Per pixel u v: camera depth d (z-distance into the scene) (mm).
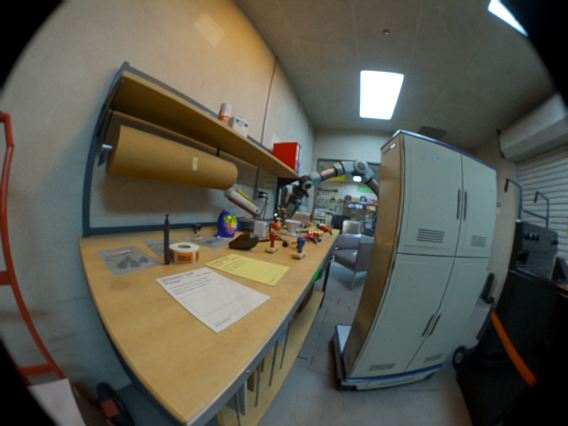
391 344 574
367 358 597
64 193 276
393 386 583
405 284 565
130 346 109
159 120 552
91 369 230
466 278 489
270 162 1267
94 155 348
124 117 445
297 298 320
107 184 451
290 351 843
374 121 2550
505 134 746
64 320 211
